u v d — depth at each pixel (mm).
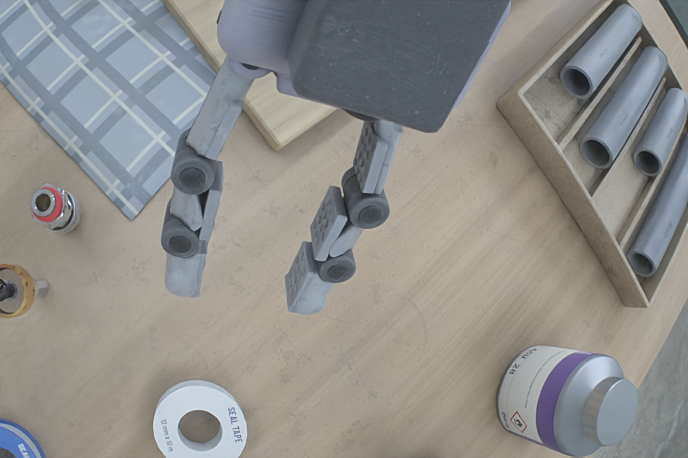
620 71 385
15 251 230
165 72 267
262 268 279
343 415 288
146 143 261
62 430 229
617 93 369
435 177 322
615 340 373
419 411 305
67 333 238
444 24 79
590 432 249
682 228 385
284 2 92
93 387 240
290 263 285
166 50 267
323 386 285
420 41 81
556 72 365
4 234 228
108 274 249
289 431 276
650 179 395
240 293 274
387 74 85
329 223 156
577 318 357
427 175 320
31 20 236
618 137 341
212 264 270
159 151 263
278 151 288
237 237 276
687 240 427
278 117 273
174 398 242
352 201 150
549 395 274
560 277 353
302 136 294
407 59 83
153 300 257
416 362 307
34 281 205
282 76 108
